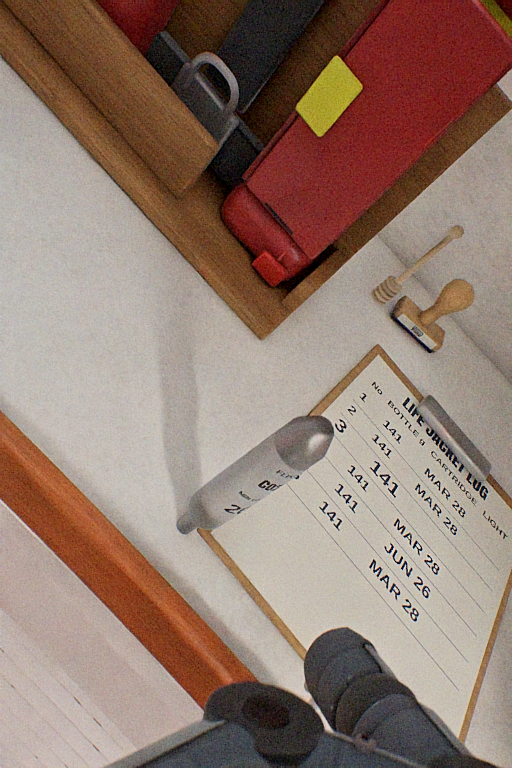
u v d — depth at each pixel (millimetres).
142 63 523
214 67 569
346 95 474
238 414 500
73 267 474
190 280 543
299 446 334
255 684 109
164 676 417
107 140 546
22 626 443
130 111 543
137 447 430
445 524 576
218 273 548
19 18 549
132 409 443
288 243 560
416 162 548
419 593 513
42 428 397
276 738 96
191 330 514
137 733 442
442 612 518
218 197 601
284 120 579
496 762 485
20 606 432
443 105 457
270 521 458
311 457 336
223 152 582
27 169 495
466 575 558
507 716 514
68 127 539
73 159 530
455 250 758
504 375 802
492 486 652
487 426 715
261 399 523
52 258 467
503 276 749
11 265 443
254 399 519
